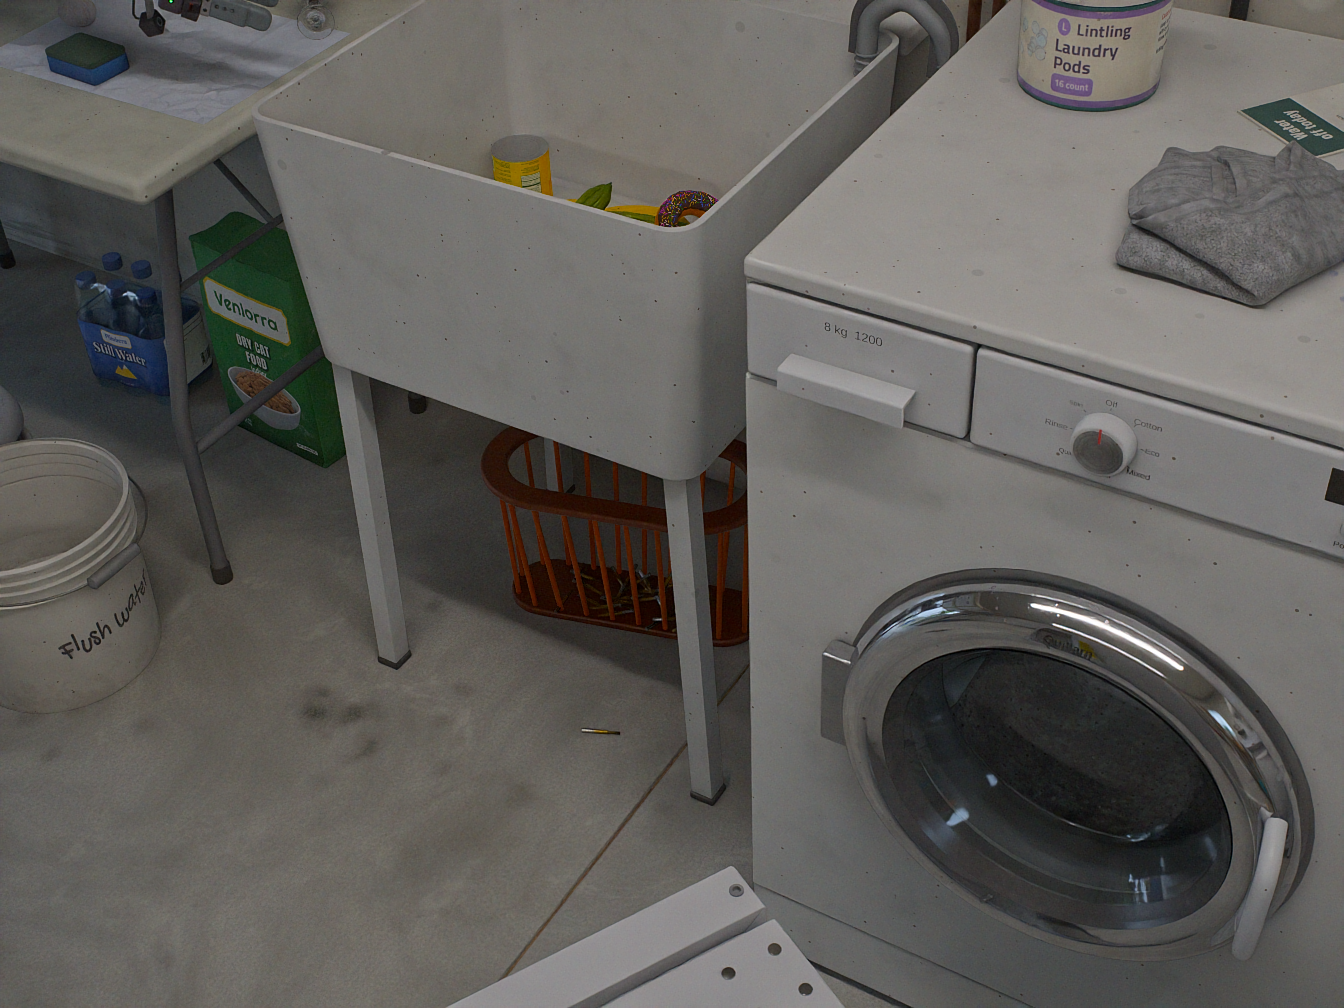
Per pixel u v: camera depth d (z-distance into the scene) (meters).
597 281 1.830
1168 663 1.494
